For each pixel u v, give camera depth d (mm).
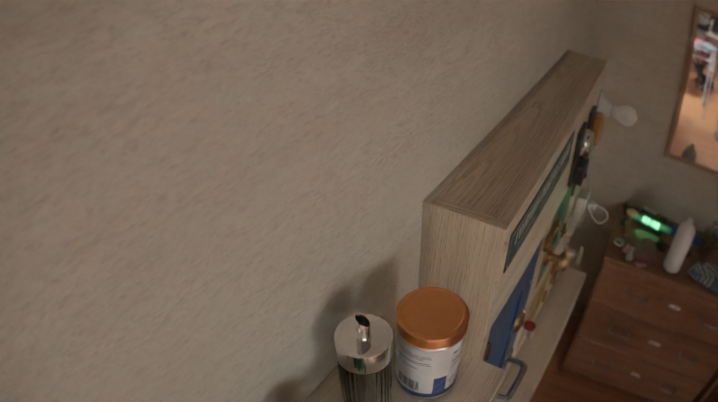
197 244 361
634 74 1748
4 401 229
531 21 914
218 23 309
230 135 357
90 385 298
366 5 443
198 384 407
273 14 349
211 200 361
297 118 416
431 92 619
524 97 1007
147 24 262
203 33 302
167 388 373
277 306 480
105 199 277
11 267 226
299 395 579
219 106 338
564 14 1167
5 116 200
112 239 290
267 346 486
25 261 234
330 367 627
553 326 1478
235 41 328
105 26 237
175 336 367
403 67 540
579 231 2297
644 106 1788
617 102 1859
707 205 1788
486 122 842
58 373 270
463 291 750
